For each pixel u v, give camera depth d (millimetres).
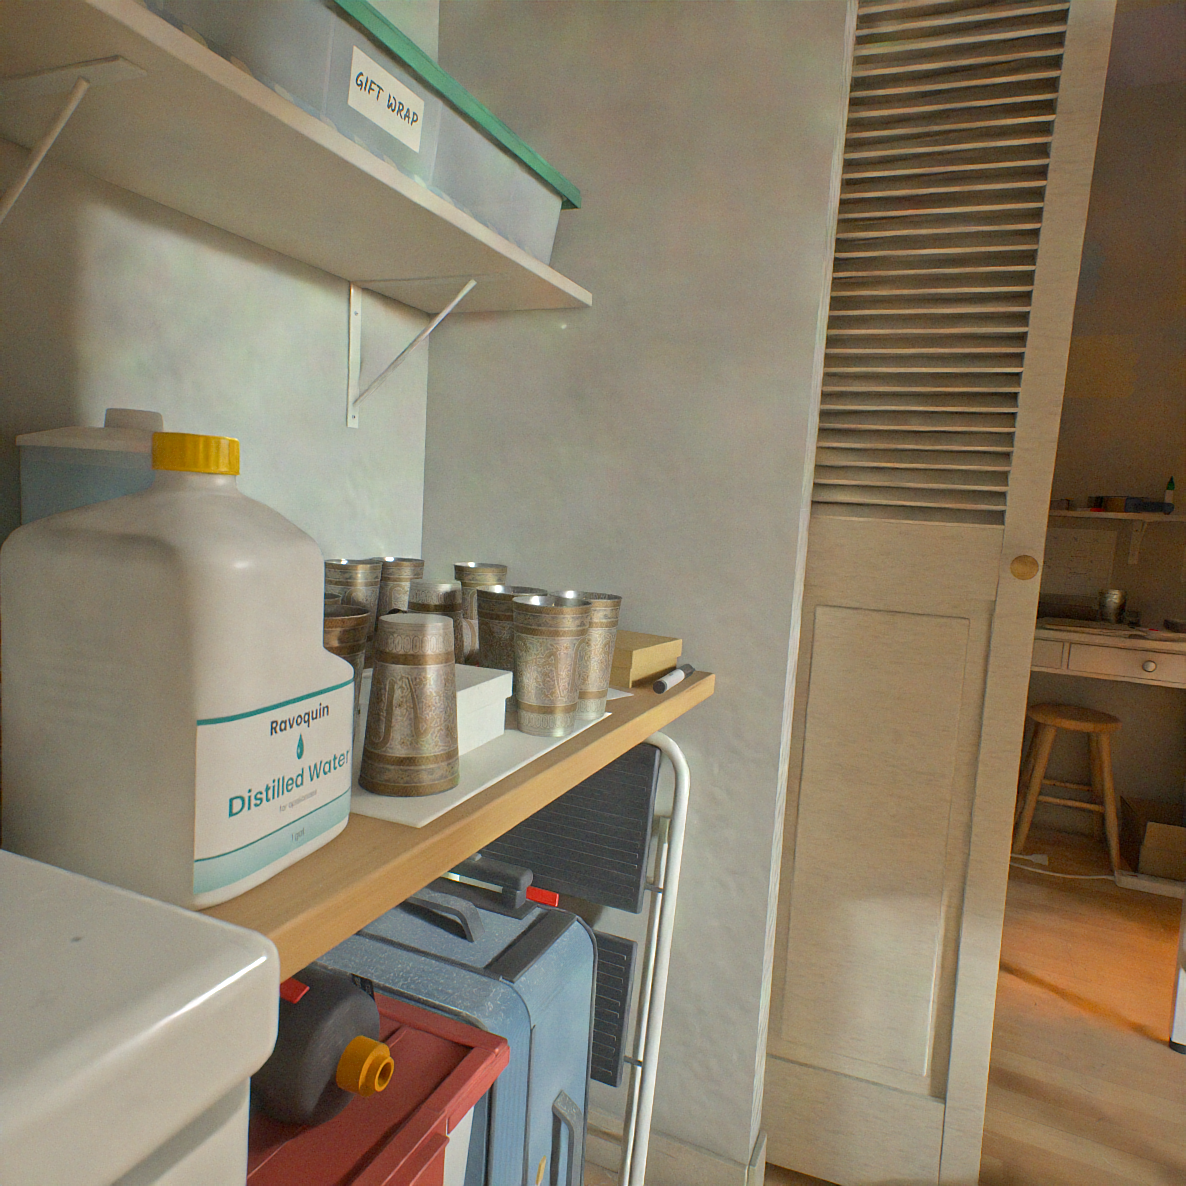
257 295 1041
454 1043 770
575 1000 977
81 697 447
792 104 1113
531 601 867
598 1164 1330
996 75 1130
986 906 1207
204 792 441
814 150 1106
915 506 1278
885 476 1212
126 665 435
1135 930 2242
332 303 1160
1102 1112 1536
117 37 576
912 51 1231
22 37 587
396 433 1313
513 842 1297
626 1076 1313
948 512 1197
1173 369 2724
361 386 1229
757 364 1154
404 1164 619
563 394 1275
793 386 1136
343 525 1221
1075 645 2515
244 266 1019
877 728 1237
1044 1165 1400
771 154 1128
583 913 1324
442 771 650
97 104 681
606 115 1217
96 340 861
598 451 1259
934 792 1220
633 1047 1225
